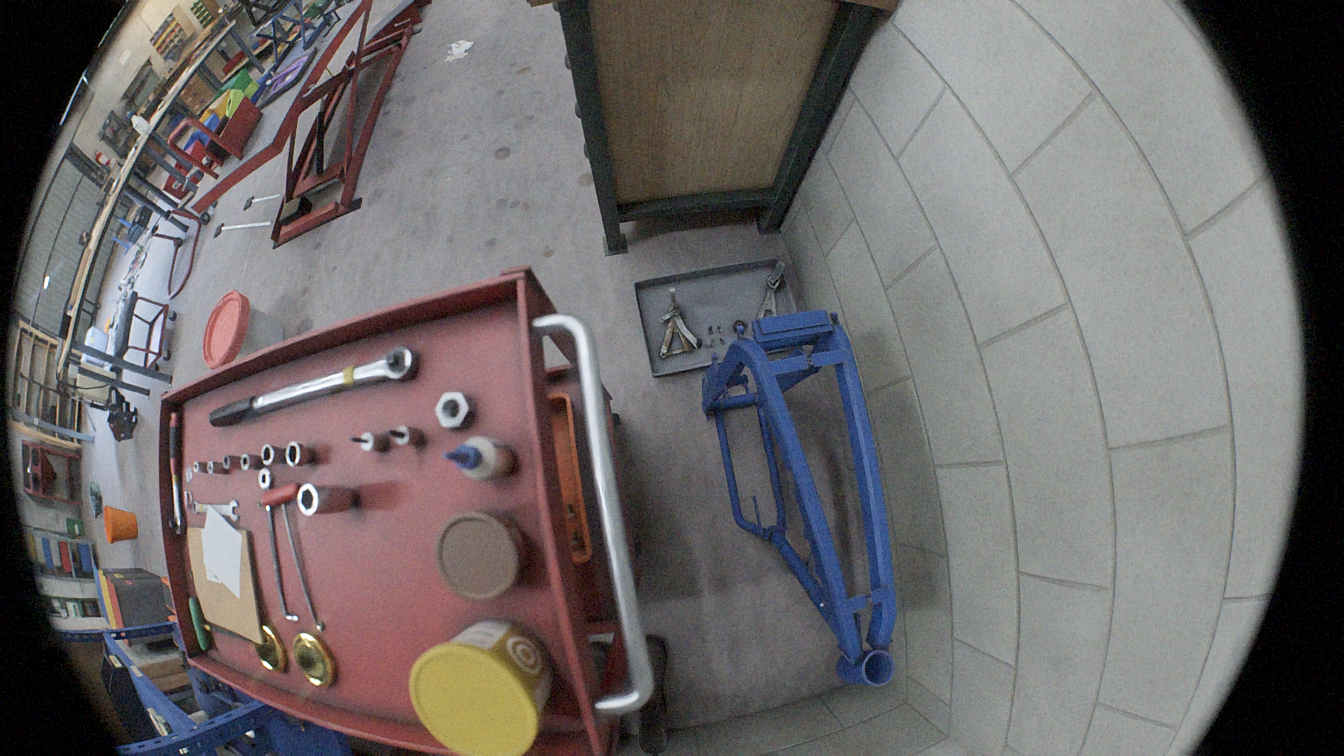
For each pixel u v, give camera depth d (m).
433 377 0.343
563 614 0.261
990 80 0.321
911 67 0.458
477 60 1.507
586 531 0.548
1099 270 0.262
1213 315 0.104
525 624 0.294
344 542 0.305
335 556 0.301
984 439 0.520
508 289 0.335
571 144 1.330
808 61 0.628
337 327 0.314
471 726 0.205
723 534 1.025
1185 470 0.150
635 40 0.560
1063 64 0.194
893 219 0.663
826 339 0.641
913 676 0.707
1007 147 0.347
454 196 1.284
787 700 0.905
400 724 0.254
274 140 0.750
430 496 0.318
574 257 1.213
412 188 1.304
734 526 1.029
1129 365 0.238
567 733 0.266
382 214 1.279
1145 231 0.179
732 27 0.547
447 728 0.203
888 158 0.618
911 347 0.698
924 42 0.401
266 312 1.197
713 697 0.914
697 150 0.888
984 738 0.406
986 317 0.483
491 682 0.215
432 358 0.347
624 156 0.872
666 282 1.180
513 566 0.266
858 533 1.018
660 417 1.098
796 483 0.522
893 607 0.445
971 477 0.557
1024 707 0.336
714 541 1.021
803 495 0.509
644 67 0.625
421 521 0.312
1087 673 0.232
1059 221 0.305
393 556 0.304
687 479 1.059
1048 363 0.373
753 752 0.718
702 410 1.102
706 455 1.074
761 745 0.739
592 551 0.588
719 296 1.176
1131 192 0.182
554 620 0.295
